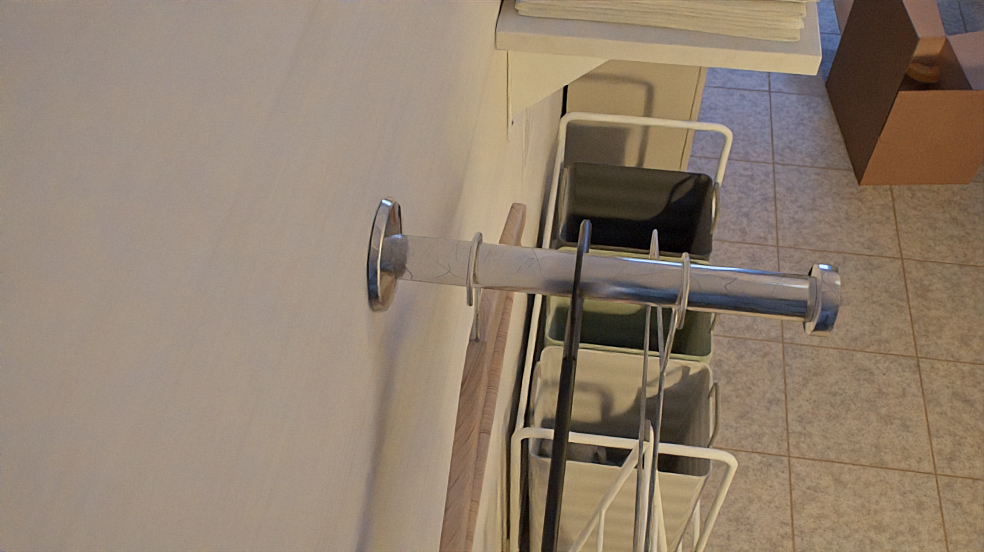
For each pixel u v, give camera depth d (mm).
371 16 436
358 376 488
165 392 260
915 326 2472
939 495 2180
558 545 1896
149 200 238
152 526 261
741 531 2132
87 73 203
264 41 305
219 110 275
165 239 249
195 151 262
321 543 449
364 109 441
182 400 272
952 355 2415
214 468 302
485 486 1355
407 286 596
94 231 213
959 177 2759
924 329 2466
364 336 492
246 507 337
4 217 180
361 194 453
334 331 431
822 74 3100
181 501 279
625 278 486
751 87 3066
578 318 606
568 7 890
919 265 2598
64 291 204
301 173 358
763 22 864
